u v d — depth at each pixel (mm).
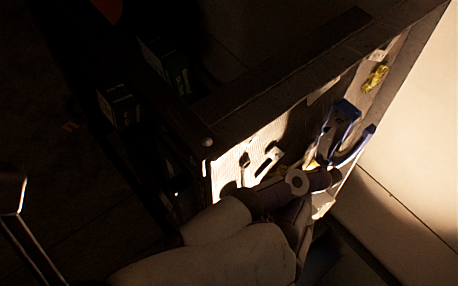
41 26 963
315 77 433
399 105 803
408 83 753
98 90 1208
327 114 619
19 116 1282
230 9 1131
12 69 1146
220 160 465
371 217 1121
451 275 961
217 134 389
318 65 443
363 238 1226
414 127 802
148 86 420
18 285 2023
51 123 1397
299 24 920
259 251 205
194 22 1367
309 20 885
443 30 633
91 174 1770
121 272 185
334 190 1063
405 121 813
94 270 2521
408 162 873
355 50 457
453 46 634
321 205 679
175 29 1279
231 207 219
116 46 454
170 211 2027
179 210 526
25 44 1119
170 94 414
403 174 909
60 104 1363
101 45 455
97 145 1653
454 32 619
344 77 550
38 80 1234
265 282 207
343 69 439
